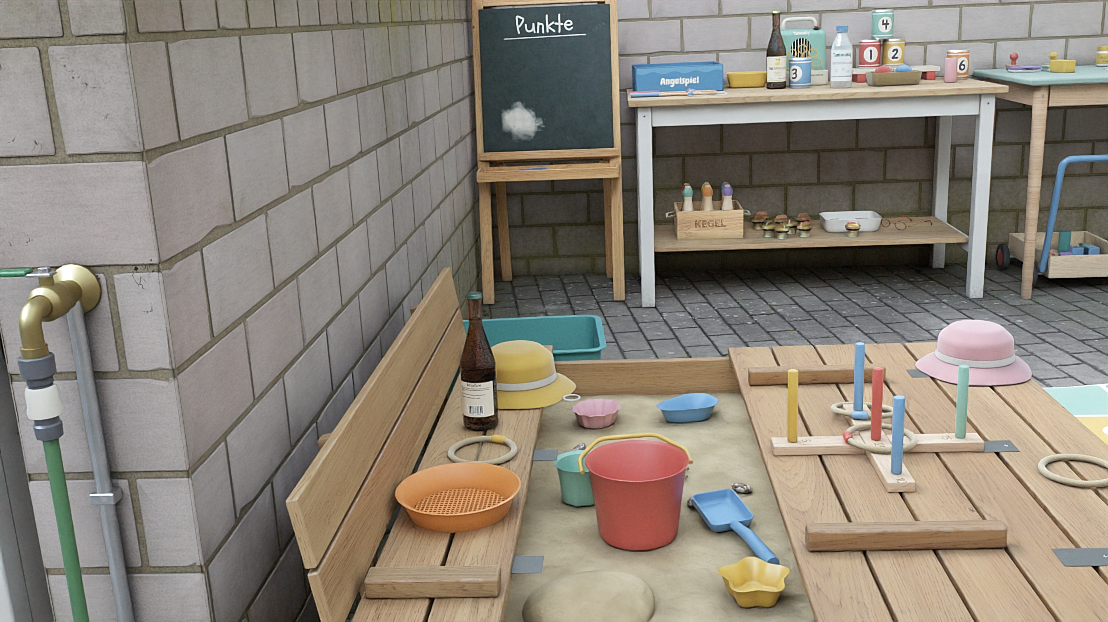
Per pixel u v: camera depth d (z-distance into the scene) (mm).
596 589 1572
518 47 3718
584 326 2888
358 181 2136
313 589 1334
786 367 2250
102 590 1326
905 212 4097
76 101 1168
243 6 1505
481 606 1419
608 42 3699
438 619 1392
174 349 1245
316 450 1799
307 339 1766
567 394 2182
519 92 3732
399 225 2517
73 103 1168
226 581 1385
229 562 1397
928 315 3464
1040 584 1444
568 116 3730
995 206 4073
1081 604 1393
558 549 1801
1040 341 3155
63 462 1283
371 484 1604
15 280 1225
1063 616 1368
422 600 1440
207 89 1367
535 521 1906
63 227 1206
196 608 1326
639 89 3715
